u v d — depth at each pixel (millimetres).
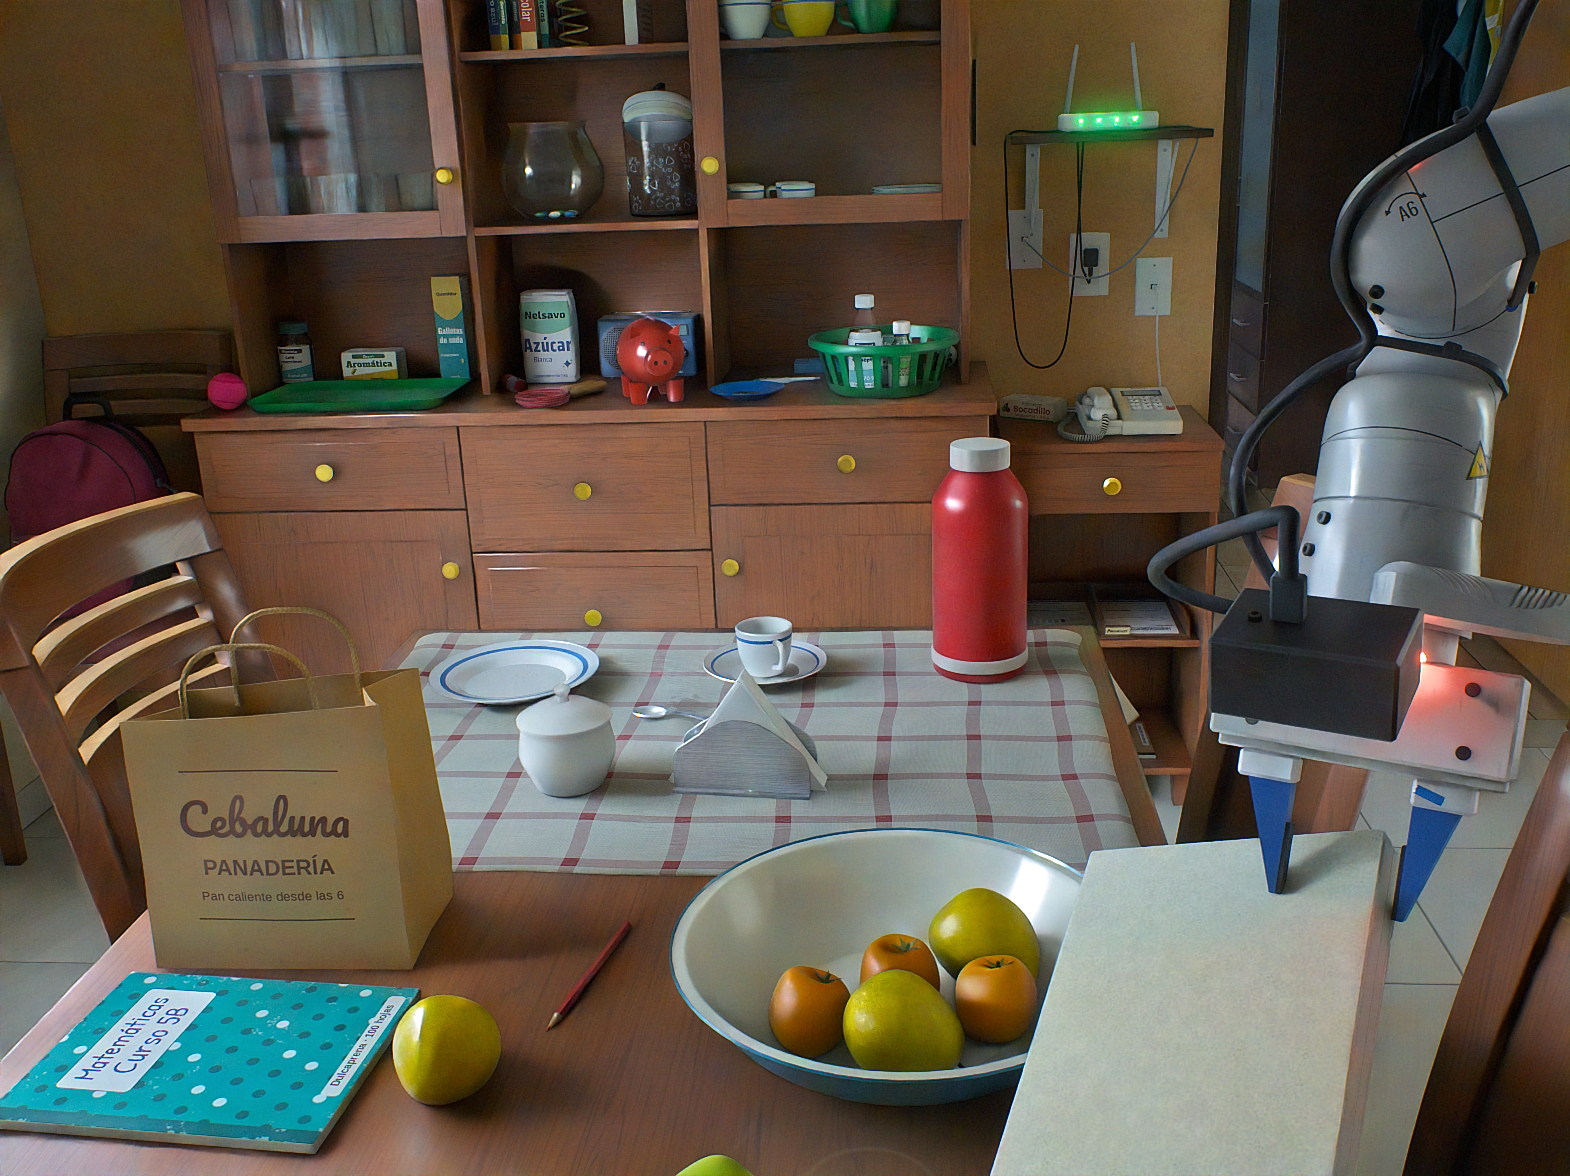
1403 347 638
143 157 3000
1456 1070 1134
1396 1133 1985
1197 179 2833
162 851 1088
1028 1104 644
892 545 2665
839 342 2775
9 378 3004
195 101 2677
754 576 2707
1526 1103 1079
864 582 2692
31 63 2961
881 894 1120
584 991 1062
